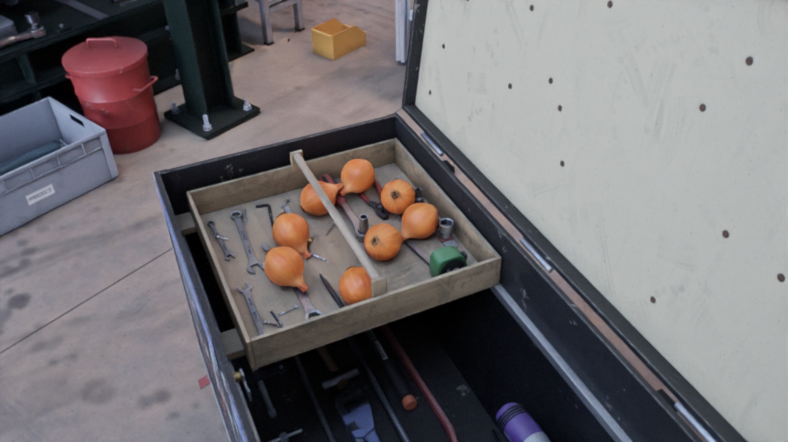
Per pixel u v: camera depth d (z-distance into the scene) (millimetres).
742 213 968
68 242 2524
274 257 1436
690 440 1056
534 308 1388
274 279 1441
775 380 967
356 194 1737
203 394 2002
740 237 977
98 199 2719
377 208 1673
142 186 2781
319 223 1652
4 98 2811
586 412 1313
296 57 3638
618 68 1131
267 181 1707
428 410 1770
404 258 1554
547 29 1273
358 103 3264
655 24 1047
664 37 1036
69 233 2563
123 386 2028
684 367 1114
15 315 2250
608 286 1244
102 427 1922
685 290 1084
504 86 1424
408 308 1414
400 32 3462
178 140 3038
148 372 2066
